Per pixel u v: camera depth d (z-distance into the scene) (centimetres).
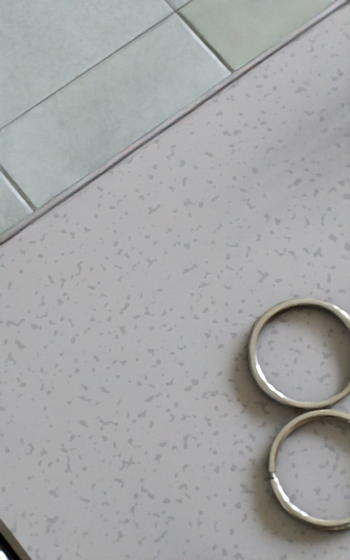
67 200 37.2
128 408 35.0
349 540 34.0
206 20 143.4
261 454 34.7
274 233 36.9
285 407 35.2
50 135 138.0
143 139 37.9
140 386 35.2
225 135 37.9
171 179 37.4
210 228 36.9
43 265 36.4
